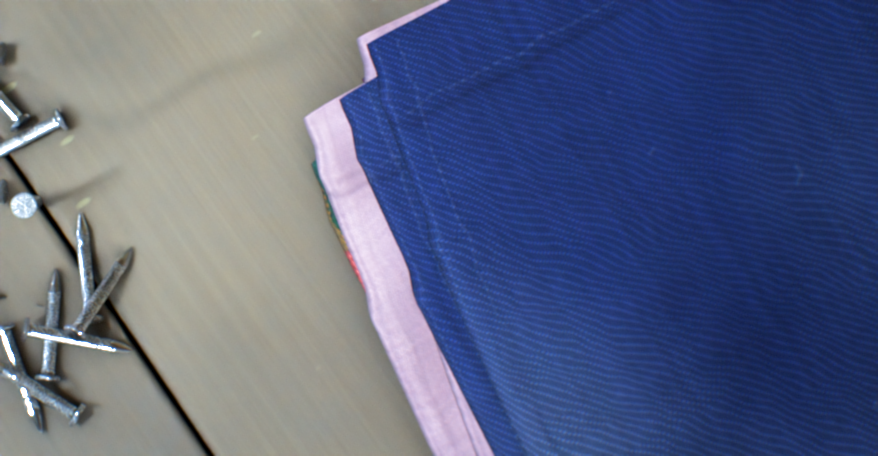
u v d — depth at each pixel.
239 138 0.375
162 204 0.372
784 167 0.353
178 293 0.368
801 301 0.347
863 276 0.347
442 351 0.352
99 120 0.377
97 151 0.375
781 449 0.341
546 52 0.362
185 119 0.376
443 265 0.352
